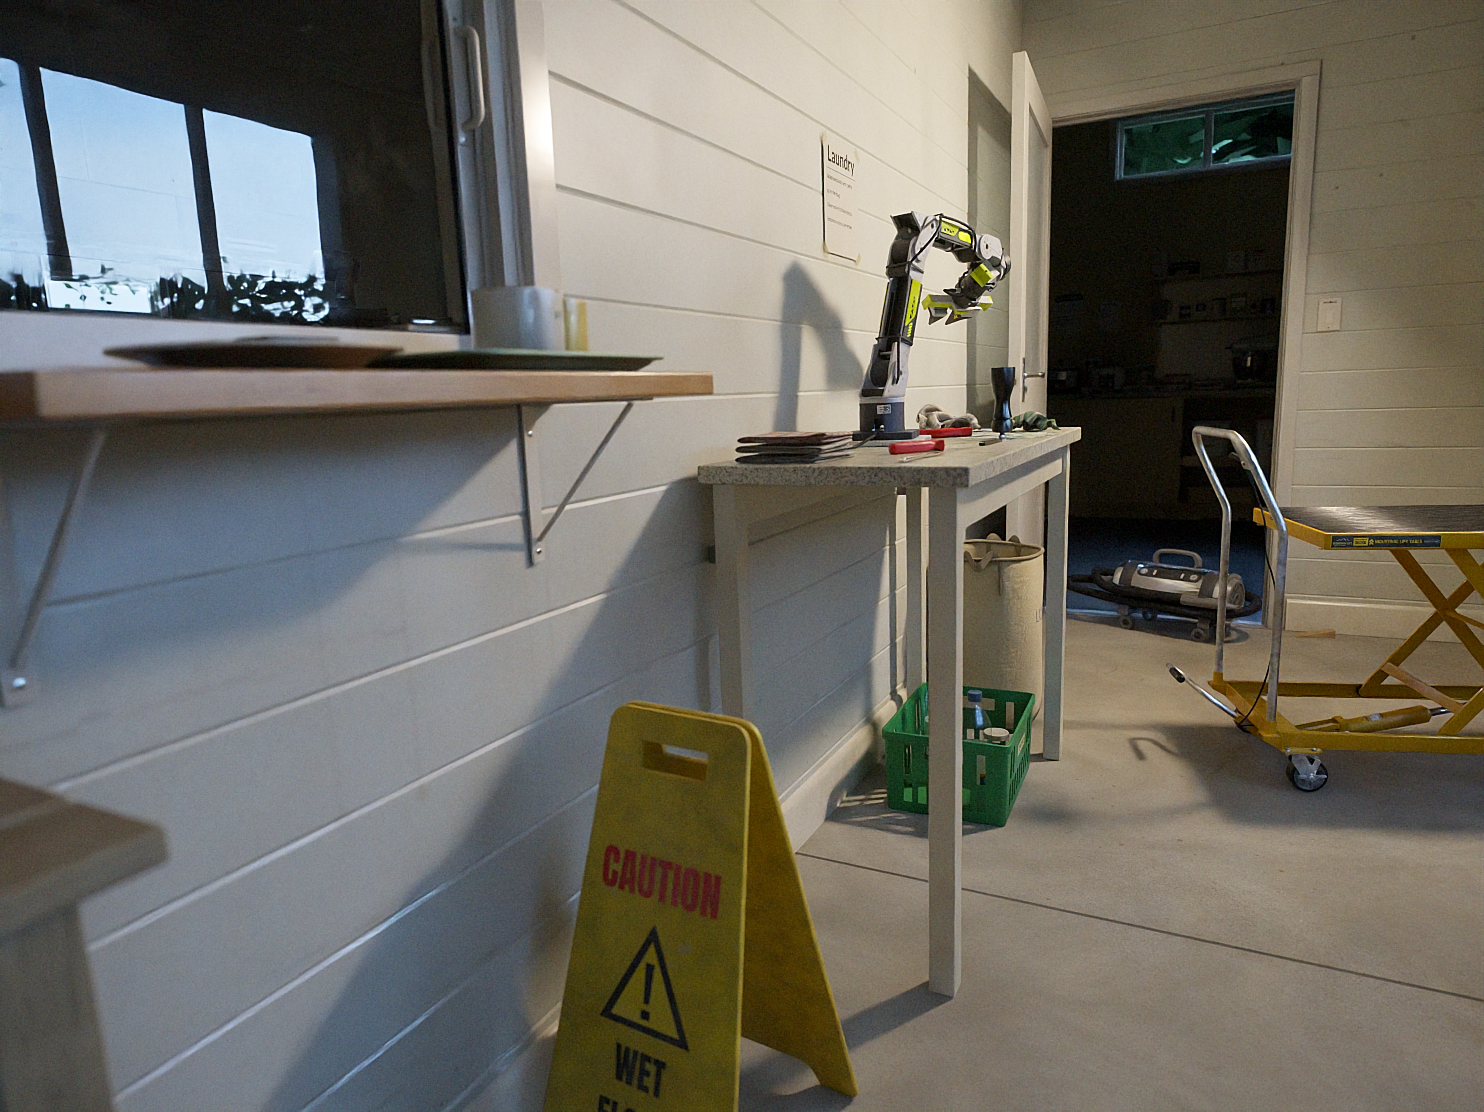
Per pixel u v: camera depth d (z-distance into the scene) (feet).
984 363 11.262
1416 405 10.937
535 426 4.017
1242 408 21.924
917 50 8.398
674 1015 3.594
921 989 5.100
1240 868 6.221
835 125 6.795
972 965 5.293
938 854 4.911
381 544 3.318
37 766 2.374
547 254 3.939
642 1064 3.648
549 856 4.251
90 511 2.456
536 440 4.027
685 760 3.893
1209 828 6.787
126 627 2.552
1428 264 10.659
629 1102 3.663
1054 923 5.672
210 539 2.750
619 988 3.740
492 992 3.952
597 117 4.295
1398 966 5.140
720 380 5.455
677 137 4.911
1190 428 22.508
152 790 2.636
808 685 6.868
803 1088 4.409
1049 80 12.153
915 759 7.110
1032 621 8.746
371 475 3.258
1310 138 10.930
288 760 3.020
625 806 3.814
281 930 3.028
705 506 5.371
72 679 2.438
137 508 2.561
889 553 8.390
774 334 6.065
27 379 1.633
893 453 5.355
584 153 4.223
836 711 7.407
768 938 4.129
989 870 6.319
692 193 5.071
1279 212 20.970
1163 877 6.146
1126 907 5.814
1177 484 21.175
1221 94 11.361
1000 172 11.519
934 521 4.607
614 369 3.368
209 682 2.770
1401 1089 4.263
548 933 4.272
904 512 8.726
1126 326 22.831
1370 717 7.744
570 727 4.340
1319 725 8.678
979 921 5.724
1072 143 22.687
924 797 7.448
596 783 4.551
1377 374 11.062
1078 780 7.686
